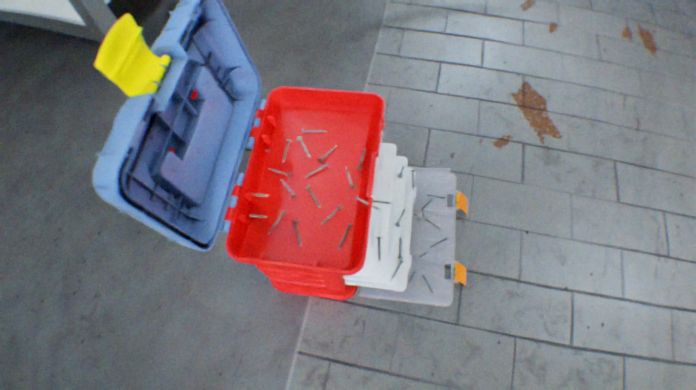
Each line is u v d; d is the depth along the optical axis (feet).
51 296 2.208
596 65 2.777
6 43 3.384
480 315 2.046
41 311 2.168
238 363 2.003
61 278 2.258
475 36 2.953
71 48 3.215
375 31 3.027
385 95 2.735
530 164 2.430
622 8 3.066
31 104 2.946
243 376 1.973
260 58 2.966
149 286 2.212
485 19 3.036
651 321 1.956
